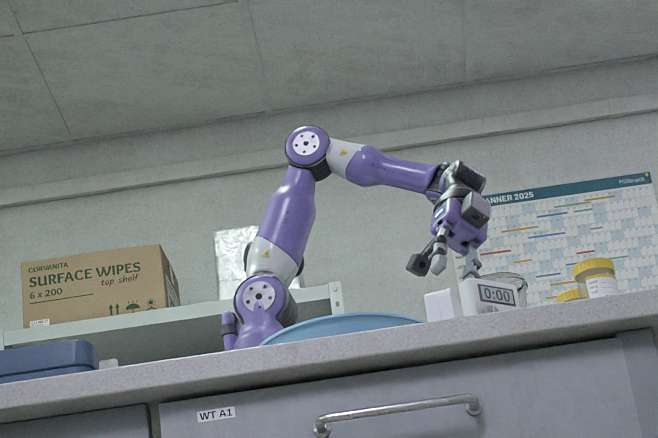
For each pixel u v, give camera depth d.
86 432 1.727
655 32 4.700
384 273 4.586
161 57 4.501
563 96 4.788
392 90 4.812
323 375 1.731
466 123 4.746
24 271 4.290
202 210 4.723
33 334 4.140
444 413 1.694
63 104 4.658
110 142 4.850
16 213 4.771
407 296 4.549
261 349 1.711
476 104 4.801
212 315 4.122
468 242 2.011
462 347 1.707
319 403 1.711
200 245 4.674
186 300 4.601
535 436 1.675
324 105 4.828
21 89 4.560
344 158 2.188
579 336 1.720
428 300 1.831
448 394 1.703
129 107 4.717
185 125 4.834
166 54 4.490
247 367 1.703
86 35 4.360
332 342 1.708
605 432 1.671
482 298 1.776
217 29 4.411
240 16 4.368
